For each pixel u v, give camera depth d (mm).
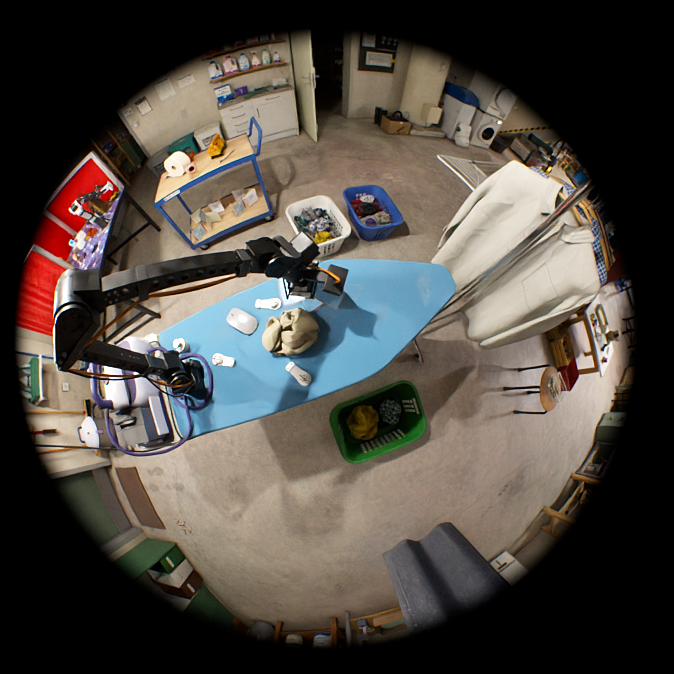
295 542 1253
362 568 1162
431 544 380
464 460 1369
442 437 1424
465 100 1365
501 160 2277
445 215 1843
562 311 358
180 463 1399
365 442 1407
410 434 1267
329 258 1731
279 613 957
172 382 485
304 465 1413
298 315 647
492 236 576
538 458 1284
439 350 1562
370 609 970
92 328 179
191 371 599
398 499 1329
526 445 1338
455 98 1474
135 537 996
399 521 1279
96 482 1058
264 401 643
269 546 1237
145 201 2097
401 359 1556
